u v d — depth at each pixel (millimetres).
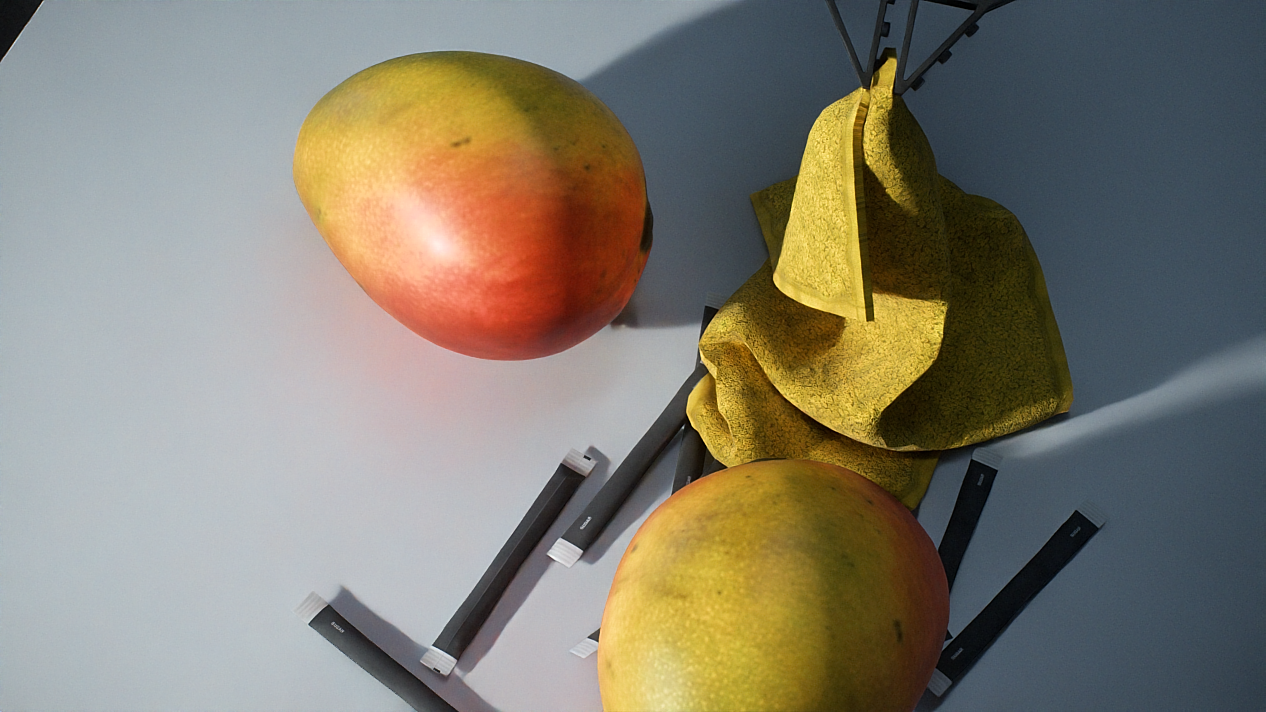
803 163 1017
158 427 1078
